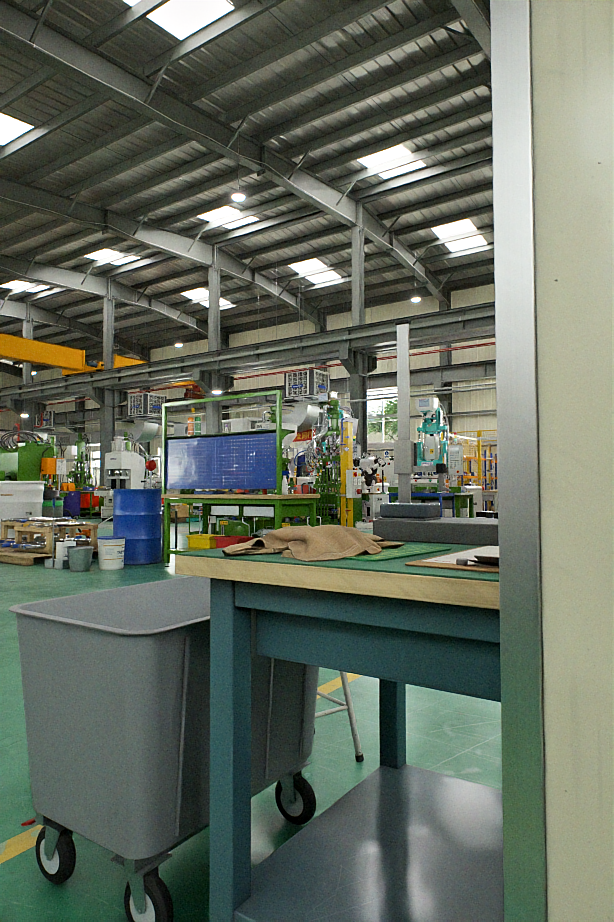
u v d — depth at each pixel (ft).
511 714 2.020
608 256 1.911
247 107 37.392
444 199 52.360
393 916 3.109
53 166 43.254
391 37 31.840
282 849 3.689
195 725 4.090
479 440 52.860
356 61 33.063
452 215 55.253
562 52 2.008
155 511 23.733
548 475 1.993
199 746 4.131
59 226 54.211
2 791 5.868
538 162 2.041
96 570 21.718
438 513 4.142
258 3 28.452
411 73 34.791
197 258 60.096
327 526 3.236
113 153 42.751
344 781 6.047
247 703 3.283
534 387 2.012
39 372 115.484
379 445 71.692
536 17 2.059
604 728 1.877
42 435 90.054
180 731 3.977
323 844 3.739
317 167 46.329
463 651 2.692
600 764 1.880
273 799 5.702
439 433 40.639
